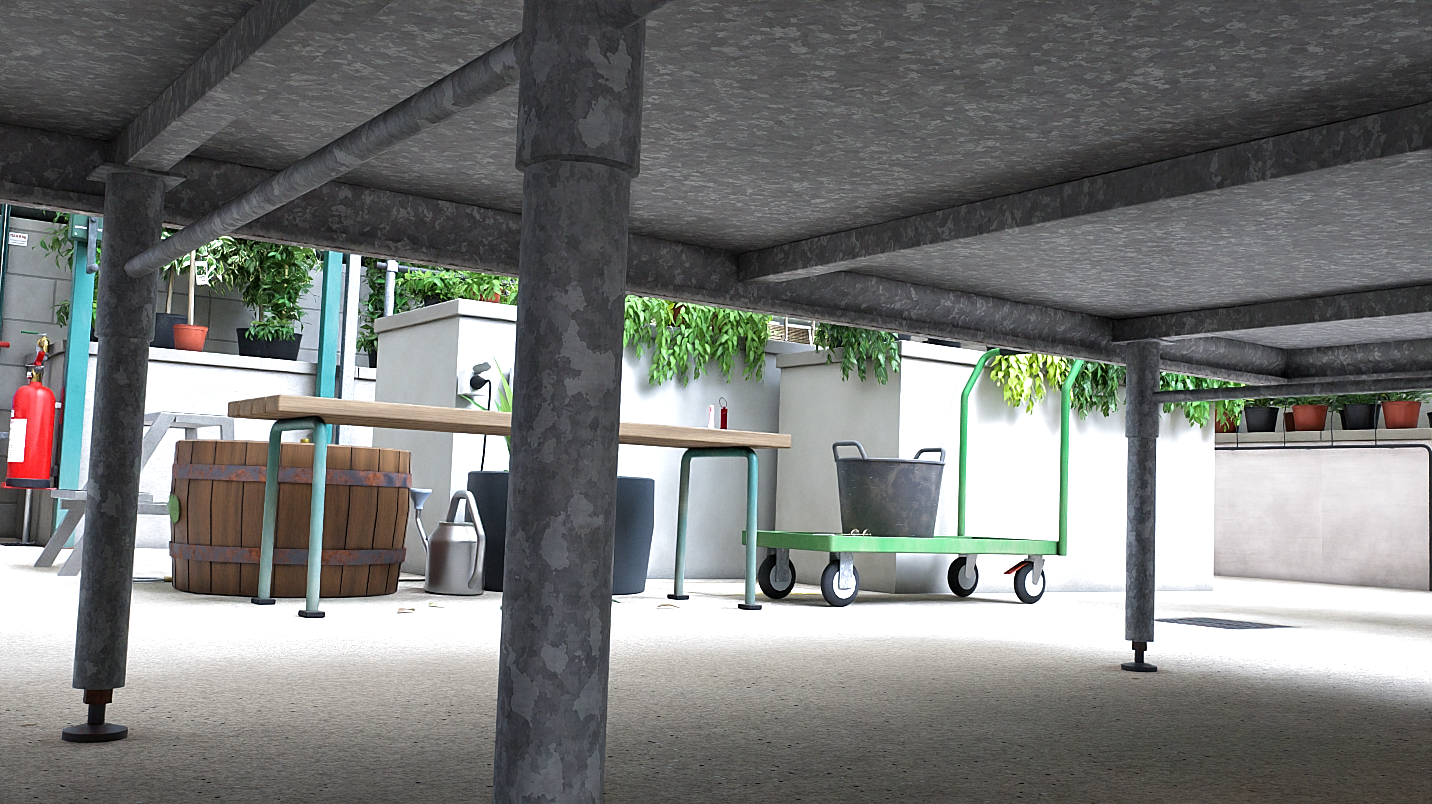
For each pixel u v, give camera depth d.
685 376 4.548
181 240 1.151
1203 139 1.232
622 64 0.582
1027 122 1.200
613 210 0.581
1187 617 3.618
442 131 1.302
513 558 0.568
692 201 1.562
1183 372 2.471
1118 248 1.738
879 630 2.852
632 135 0.587
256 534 3.093
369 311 6.108
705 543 4.600
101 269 1.337
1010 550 3.809
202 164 1.457
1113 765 1.377
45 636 2.160
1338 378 2.584
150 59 1.116
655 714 1.597
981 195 1.479
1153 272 1.895
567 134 0.570
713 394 4.646
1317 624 3.531
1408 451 5.988
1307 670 2.374
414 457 4.300
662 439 3.163
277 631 2.371
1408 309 1.928
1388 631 3.379
